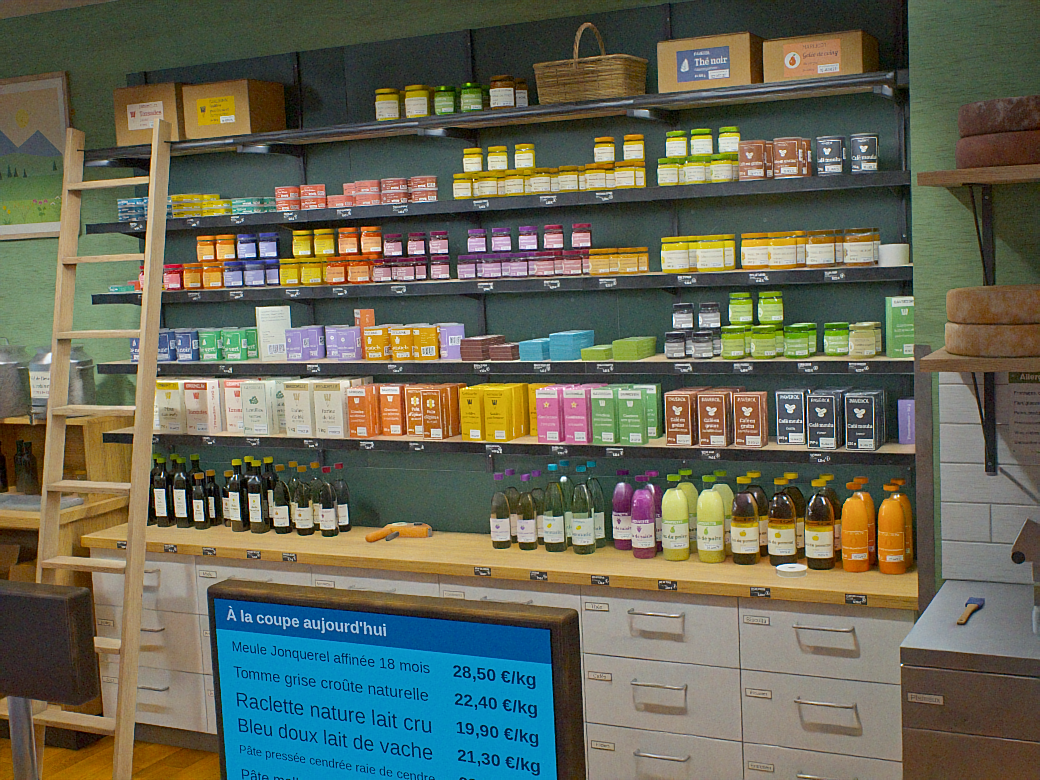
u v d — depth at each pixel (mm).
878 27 3993
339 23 4824
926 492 3498
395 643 1220
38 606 1657
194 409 4986
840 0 4033
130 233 5169
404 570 4464
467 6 4592
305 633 1264
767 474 4301
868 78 3666
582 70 4383
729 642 4004
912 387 4068
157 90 4898
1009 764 2893
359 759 1253
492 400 4418
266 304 5098
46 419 5222
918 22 3377
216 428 4991
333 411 4704
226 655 1310
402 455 4905
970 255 3385
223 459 5275
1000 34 3296
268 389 4838
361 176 4847
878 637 3803
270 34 4961
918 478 3503
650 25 4304
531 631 1156
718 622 4012
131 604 4581
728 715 4032
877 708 3828
